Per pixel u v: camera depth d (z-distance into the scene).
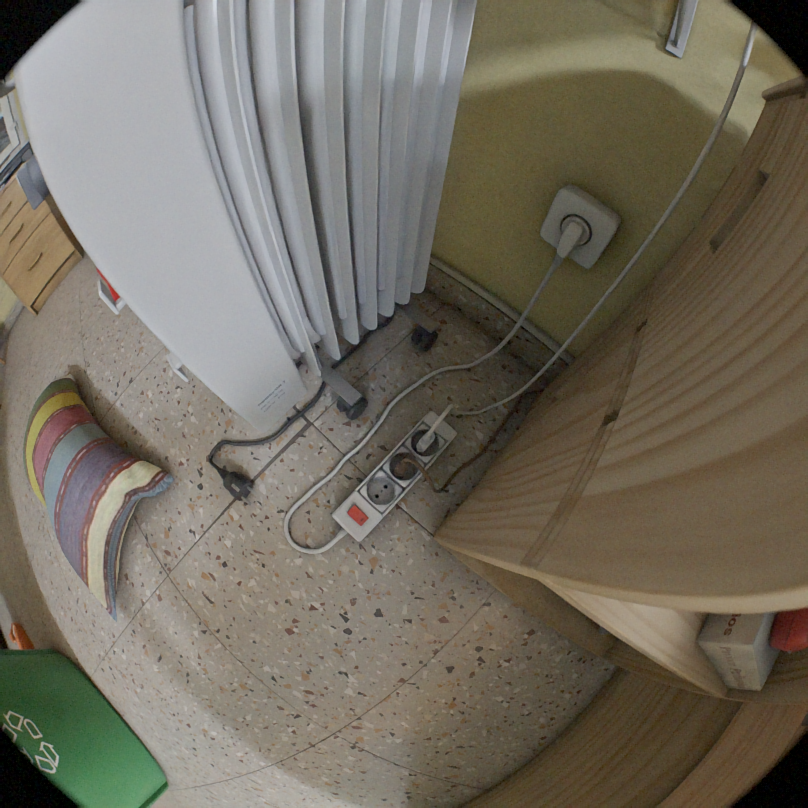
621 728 0.159
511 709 0.290
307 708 0.277
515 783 0.167
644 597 0.053
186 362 0.187
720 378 0.066
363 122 0.160
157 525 0.369
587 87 0.130
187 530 0.376
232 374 0.242
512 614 0.369
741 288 0.062
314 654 0.325
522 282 0.428
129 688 0.185
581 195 0.237
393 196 0.254
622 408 0.147
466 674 0.325
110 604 0.244
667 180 0.155
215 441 0.440
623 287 0.302
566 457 0.185
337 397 0.489
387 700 0.299
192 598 0.331
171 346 0.166
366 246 0.292
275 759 0.201
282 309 0.271
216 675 0.275
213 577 0.353
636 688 0.222
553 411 0.317
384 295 0.409
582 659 0.327
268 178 0.179
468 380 0.519
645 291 0.233
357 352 0.524
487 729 0.271
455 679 0.321
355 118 0.156
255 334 0.235
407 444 0.424
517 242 0.378
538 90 0.170
